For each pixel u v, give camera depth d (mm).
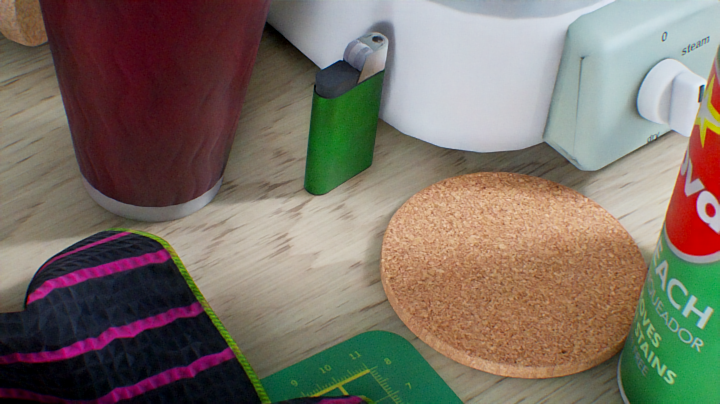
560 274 608
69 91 576
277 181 638
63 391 518
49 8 548
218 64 557
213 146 595
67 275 523
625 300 602
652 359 549
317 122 610
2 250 597
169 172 593
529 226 625
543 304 597
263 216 623
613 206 647
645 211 647
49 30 561
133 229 572
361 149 636
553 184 644
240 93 586
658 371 548
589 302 600
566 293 602
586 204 637
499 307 593
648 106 627
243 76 579
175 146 581
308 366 568
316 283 601
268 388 559
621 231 628
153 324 539
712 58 655
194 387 537
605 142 631
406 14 613
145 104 561
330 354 573
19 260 594
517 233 622
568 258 615
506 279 604
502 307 593
